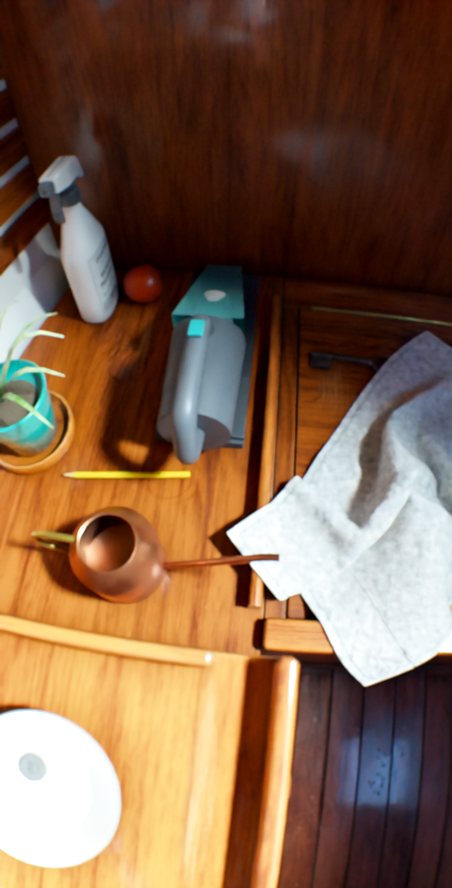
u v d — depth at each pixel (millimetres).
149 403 630
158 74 468
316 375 651
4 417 528
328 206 625
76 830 213
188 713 264
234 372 549
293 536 521
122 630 483
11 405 537
